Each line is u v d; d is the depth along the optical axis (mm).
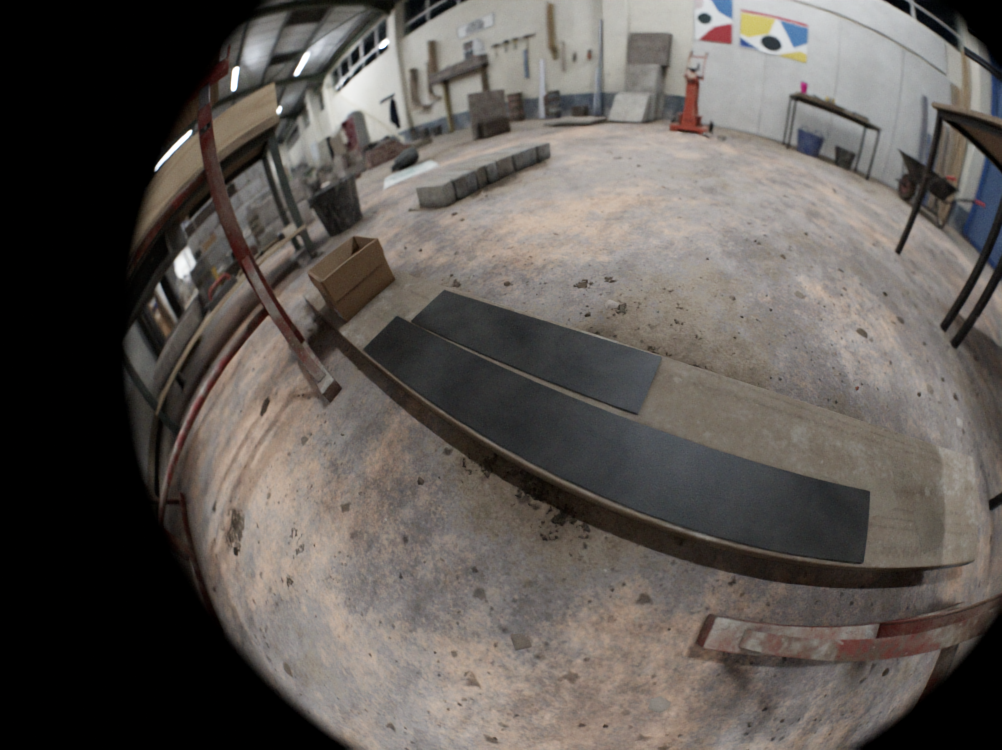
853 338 487
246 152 334
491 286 615
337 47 3082
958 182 1580
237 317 653
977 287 760
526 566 261
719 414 353
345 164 2758
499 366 412
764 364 452
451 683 134
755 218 879
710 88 3046
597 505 308
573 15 2739
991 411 274
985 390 323
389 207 1186
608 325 522
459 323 478
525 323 473
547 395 378
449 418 354
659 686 153
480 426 345
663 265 654
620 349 431
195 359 450
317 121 6109
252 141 336
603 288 596
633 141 1895
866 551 194
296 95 4450
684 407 363
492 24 3043
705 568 253
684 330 510
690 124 2405
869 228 982
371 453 341
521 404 369
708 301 565
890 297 597
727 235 772
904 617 109
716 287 597
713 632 180
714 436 333
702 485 291
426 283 575
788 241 772
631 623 214
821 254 732
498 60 3674
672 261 667
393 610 189
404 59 3850
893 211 1400
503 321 478
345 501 280
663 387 386
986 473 185
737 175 1290
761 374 439
